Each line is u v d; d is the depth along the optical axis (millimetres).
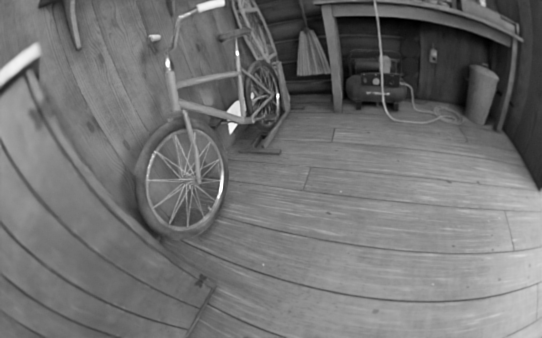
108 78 544
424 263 494
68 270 200
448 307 337
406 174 808
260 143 1295
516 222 352
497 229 407
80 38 373
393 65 1252
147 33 642
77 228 235
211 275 681
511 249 302
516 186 452
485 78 654
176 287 467
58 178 203
